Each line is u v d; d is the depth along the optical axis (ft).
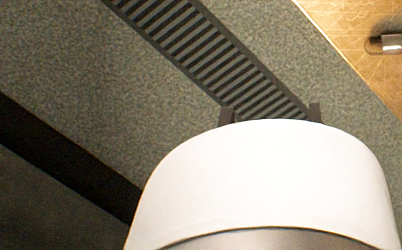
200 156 0.442
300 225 0.326
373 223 0.411
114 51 4.394
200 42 4.386
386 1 1.198
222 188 0.402
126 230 4.787
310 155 0.444
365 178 0.457
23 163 4.274
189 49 4.416
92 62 4.437
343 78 4.723
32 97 4.589
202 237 0.314
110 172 5.069
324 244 0.320
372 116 4.996
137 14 4.200
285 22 4.361
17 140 4.409
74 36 4.288
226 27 4.345
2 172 4.083
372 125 5.059
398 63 1.297
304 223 0.328
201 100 4.742
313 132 0.476
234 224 0.318
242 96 4.730
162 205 0.407
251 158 0.430
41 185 4.306
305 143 0.456
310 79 4.702
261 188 0.400
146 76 4.556
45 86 4.536
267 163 0.426
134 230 0.410
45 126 4.720
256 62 4.545
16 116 4.523
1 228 3.849
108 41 4.337
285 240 0.312
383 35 1.224
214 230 0.315
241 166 0.422
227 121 0.553
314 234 0.324
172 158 0.460
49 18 4.182
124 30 4.291
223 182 0.408
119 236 4.688
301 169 0.426
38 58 4.377
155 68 4.517
